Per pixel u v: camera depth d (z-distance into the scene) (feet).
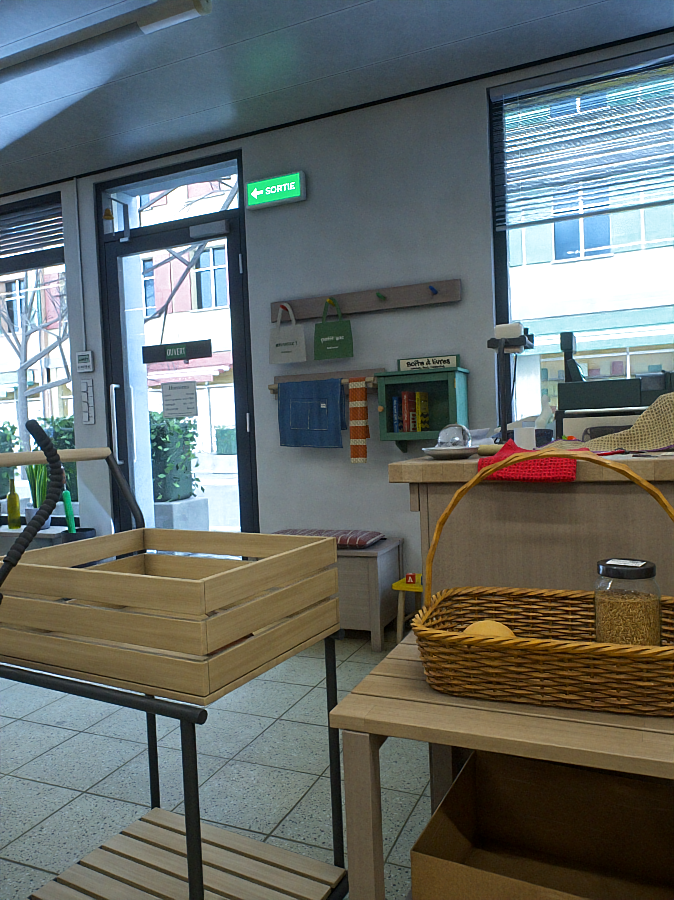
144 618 3.396
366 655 9.649
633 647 2.857
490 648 3.057
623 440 4.681
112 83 9.687
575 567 4.114
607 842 3.882
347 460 11.154
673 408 4.524
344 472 11.188
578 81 9.574
